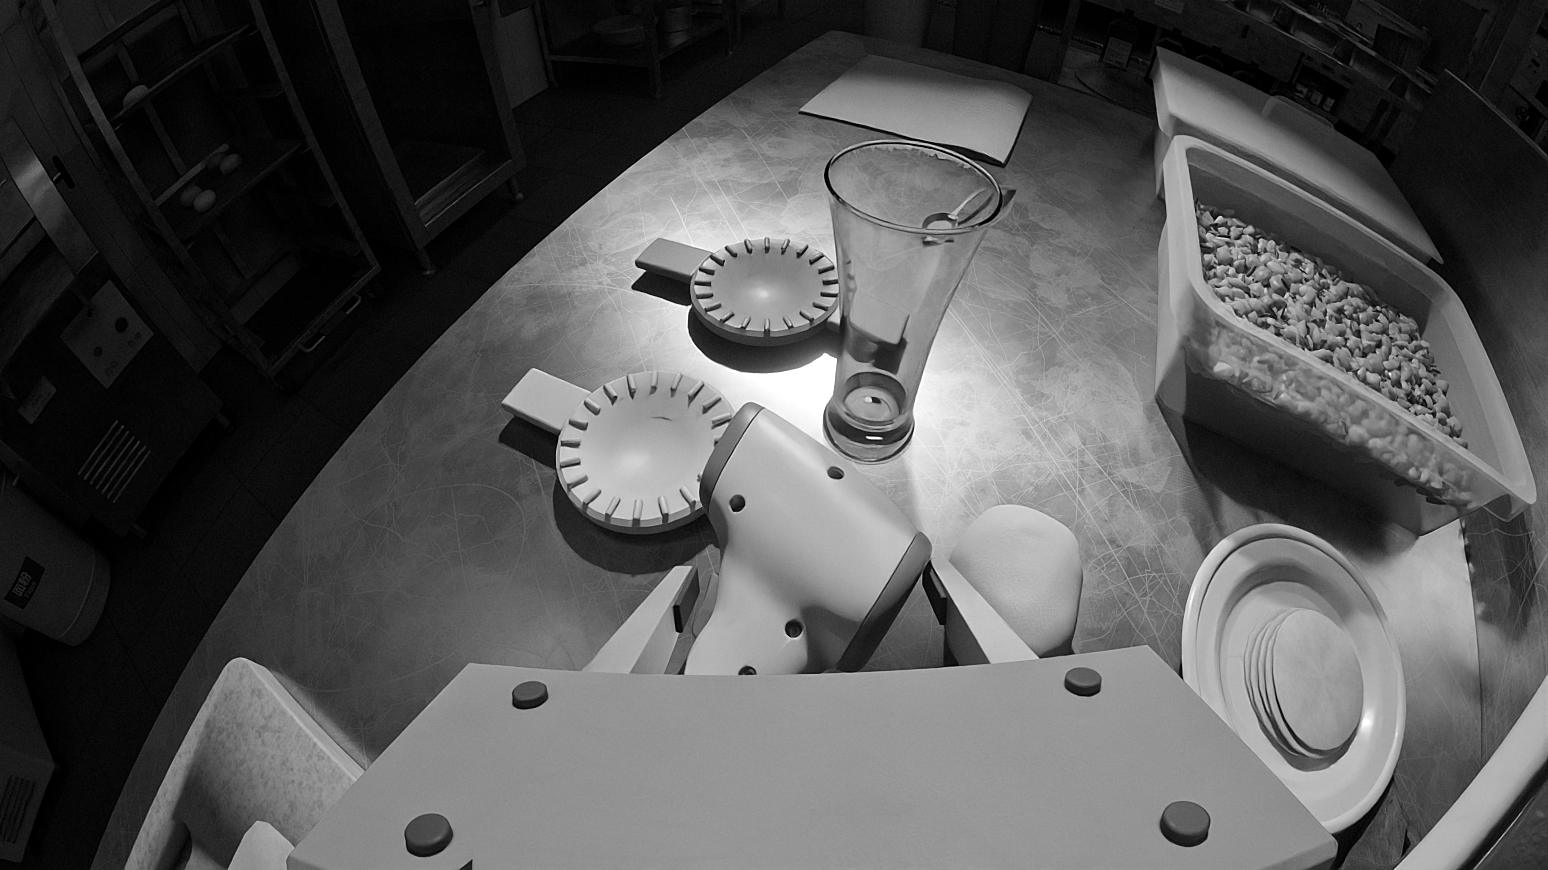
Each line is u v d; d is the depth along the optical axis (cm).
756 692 9.0
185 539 108.4
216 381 138.9
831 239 43.2
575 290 39.7
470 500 30.3
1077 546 24.9
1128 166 54.1
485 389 34.6
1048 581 23.1
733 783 6.9
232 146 118.3
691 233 43.4
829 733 7.9
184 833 17.3
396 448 32.0
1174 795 5.7
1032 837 5.6
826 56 66.2
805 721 8.2
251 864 16.3
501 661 25.5
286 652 24.5
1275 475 32.5
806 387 35.1
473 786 6.5
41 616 71.7
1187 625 25.0
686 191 46.8
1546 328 22.6
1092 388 35.9
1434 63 233.4
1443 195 37.1
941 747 7.4
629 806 6.4
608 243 42.7
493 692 8.8
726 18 244.1
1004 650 13.5
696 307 36.4
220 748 19.3
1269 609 26.6
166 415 103.4
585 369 35.6
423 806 6.0
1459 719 21.9
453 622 26.4
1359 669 23.5
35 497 74.7
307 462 123.4
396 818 5.6
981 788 6.5
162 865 15.5
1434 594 27.1
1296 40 144.6
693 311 38.5
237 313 149.4
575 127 215.4
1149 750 6.6
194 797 17.5
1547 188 21.3
